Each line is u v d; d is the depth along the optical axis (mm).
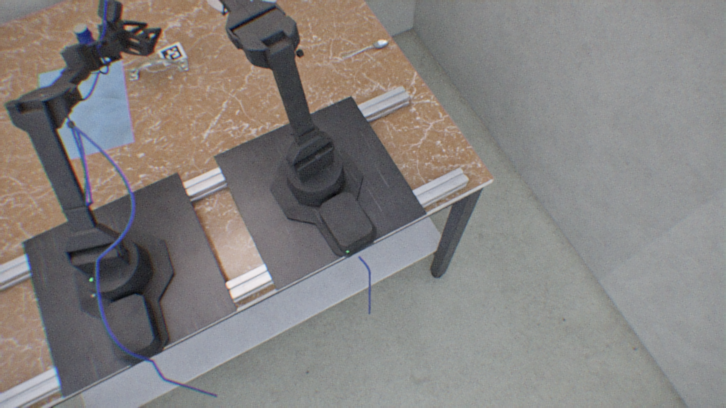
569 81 1661
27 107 880
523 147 2102
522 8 1720
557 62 1675
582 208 1899
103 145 1322
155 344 1025
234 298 1110
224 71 1429
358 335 1918
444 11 2218
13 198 1256
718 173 1278
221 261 1185
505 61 1953
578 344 1902
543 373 1856
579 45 1546
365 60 1446
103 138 1331
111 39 1192
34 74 1427
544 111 1860
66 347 1053
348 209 1133
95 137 1332
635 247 1709
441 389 1833
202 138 1332
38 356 1089
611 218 1764
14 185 1272
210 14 1525
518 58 1867
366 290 1993
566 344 1902
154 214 1186
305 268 1130
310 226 1174
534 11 1670
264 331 1693
